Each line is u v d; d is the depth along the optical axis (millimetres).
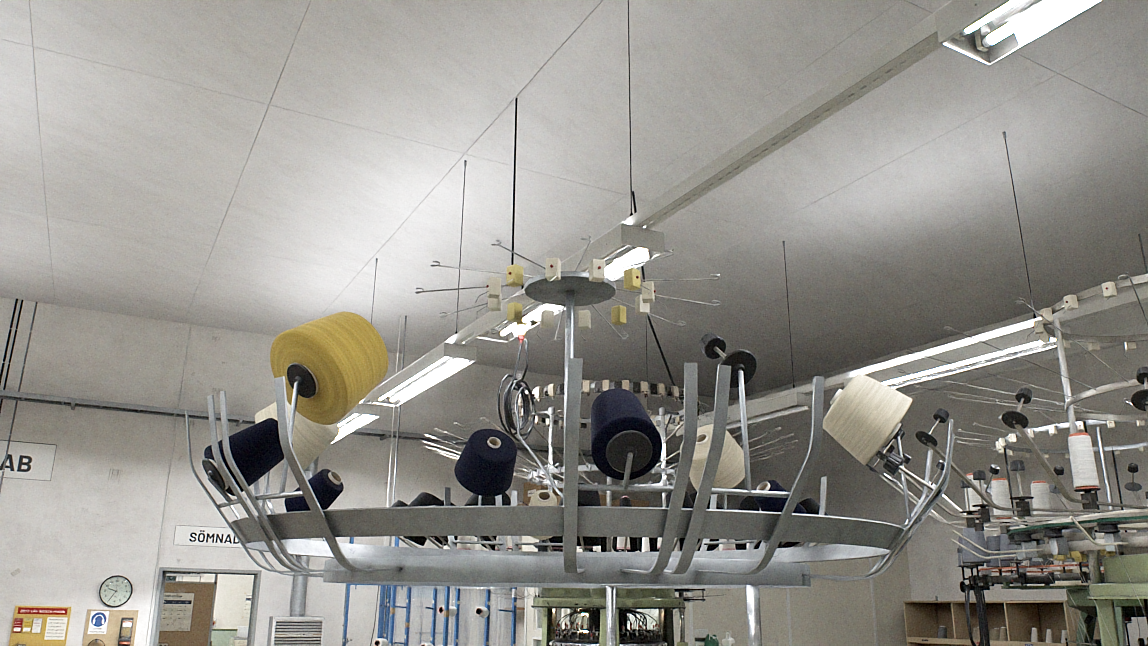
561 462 11086
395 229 6871
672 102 5064
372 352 1735
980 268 7553
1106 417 3560
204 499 8958
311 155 5713
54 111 5180
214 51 4603
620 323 2595
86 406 8614
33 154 5699
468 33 4452
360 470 9827
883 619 9167
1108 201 6233
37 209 6538
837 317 8923
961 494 9102
